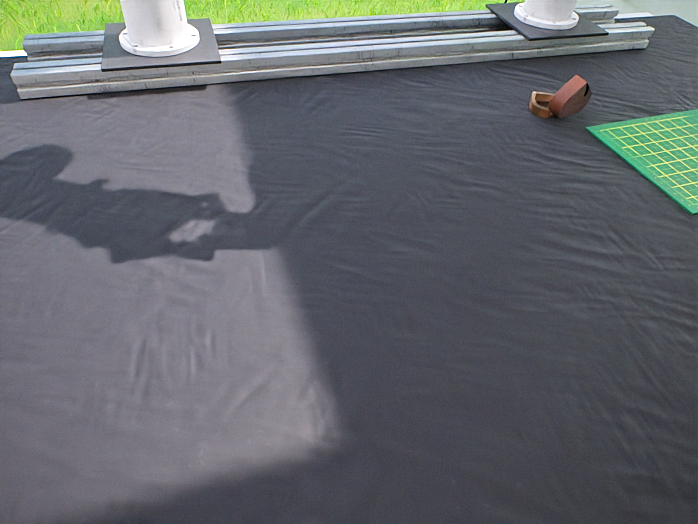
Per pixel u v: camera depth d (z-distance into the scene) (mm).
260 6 3447
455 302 531
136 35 788
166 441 408
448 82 890
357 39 970
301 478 394
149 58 788
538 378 470
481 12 1034
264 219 606
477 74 919
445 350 487
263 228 595
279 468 398
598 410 451
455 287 546
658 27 1144
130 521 366
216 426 420
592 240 613
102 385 440
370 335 494
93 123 733
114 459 396
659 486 405
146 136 717
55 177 640
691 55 1040
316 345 482
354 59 886
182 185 643
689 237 627
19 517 363
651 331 518
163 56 795
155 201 618
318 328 497
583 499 395
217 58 801
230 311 505
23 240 558
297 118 775
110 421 418
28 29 2924
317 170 682
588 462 416
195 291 521
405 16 993
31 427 410
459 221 624
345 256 569
